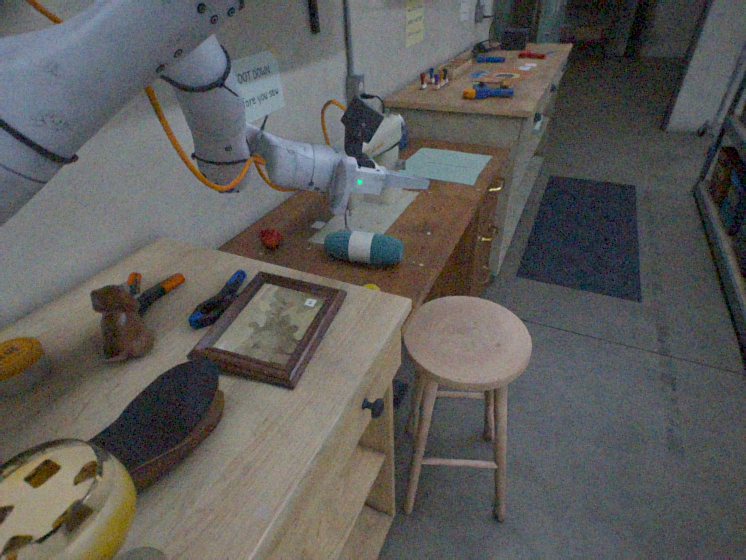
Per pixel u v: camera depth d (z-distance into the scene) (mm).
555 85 2660
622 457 1460
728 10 3580
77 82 288
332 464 645
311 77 1424
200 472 527
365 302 785
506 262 2439
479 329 1094
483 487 1390
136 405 540
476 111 1789
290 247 1186
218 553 453
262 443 556
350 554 1156
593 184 3233
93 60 286
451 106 1821
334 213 652
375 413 695
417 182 749
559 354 1850
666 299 2126
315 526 923
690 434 1523
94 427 586
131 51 298
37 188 319
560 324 2004
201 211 1116
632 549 1234
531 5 4100
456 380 963
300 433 566
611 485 1384
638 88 5593
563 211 2902
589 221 2777
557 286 2241
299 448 548
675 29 6996
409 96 1973
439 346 1050
